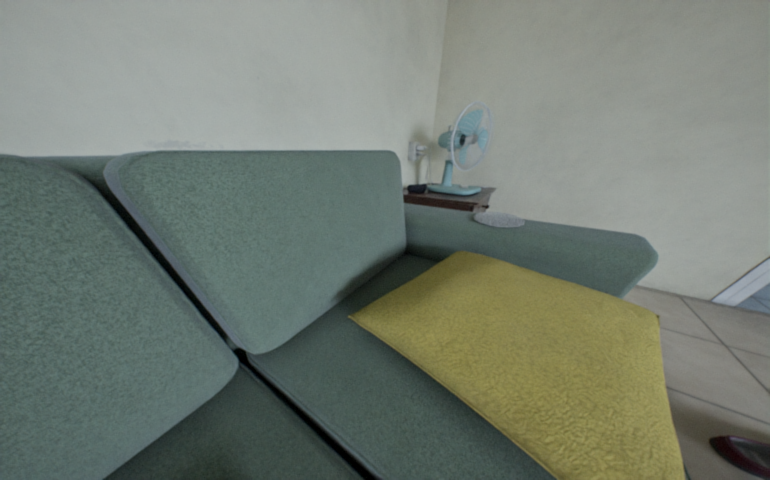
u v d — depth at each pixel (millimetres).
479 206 975
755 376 645
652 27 707
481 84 1009
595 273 467
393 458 238
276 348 374
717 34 656
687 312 899
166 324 231
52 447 180
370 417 274
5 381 155
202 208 233
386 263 606
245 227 271
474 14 907
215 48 388
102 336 192
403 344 303
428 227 634
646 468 173
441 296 345
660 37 709
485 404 231
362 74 680
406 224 671
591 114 874
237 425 268
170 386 242
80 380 185
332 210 381
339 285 448
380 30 682
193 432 260
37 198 155
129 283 202
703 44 676
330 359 349
